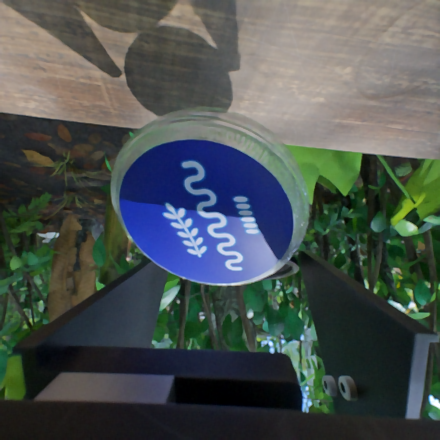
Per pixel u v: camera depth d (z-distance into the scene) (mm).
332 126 185
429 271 938
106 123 180
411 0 101
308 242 2509
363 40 118
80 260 1045
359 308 60
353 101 159
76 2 101
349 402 66
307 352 2769
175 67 131
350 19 108
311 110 167
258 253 76
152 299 93
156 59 127
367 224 1057
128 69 133
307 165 547
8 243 1215
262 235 70
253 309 1053
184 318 845
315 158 529
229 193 62
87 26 111
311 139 203
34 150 1042
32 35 115
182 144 55
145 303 86
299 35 115
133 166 62
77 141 1003
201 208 67
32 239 2515
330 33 114
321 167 529
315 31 113
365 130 191
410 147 219
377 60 129
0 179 1285
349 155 473
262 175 57
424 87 148
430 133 197
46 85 145
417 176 810
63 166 1173
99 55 125
